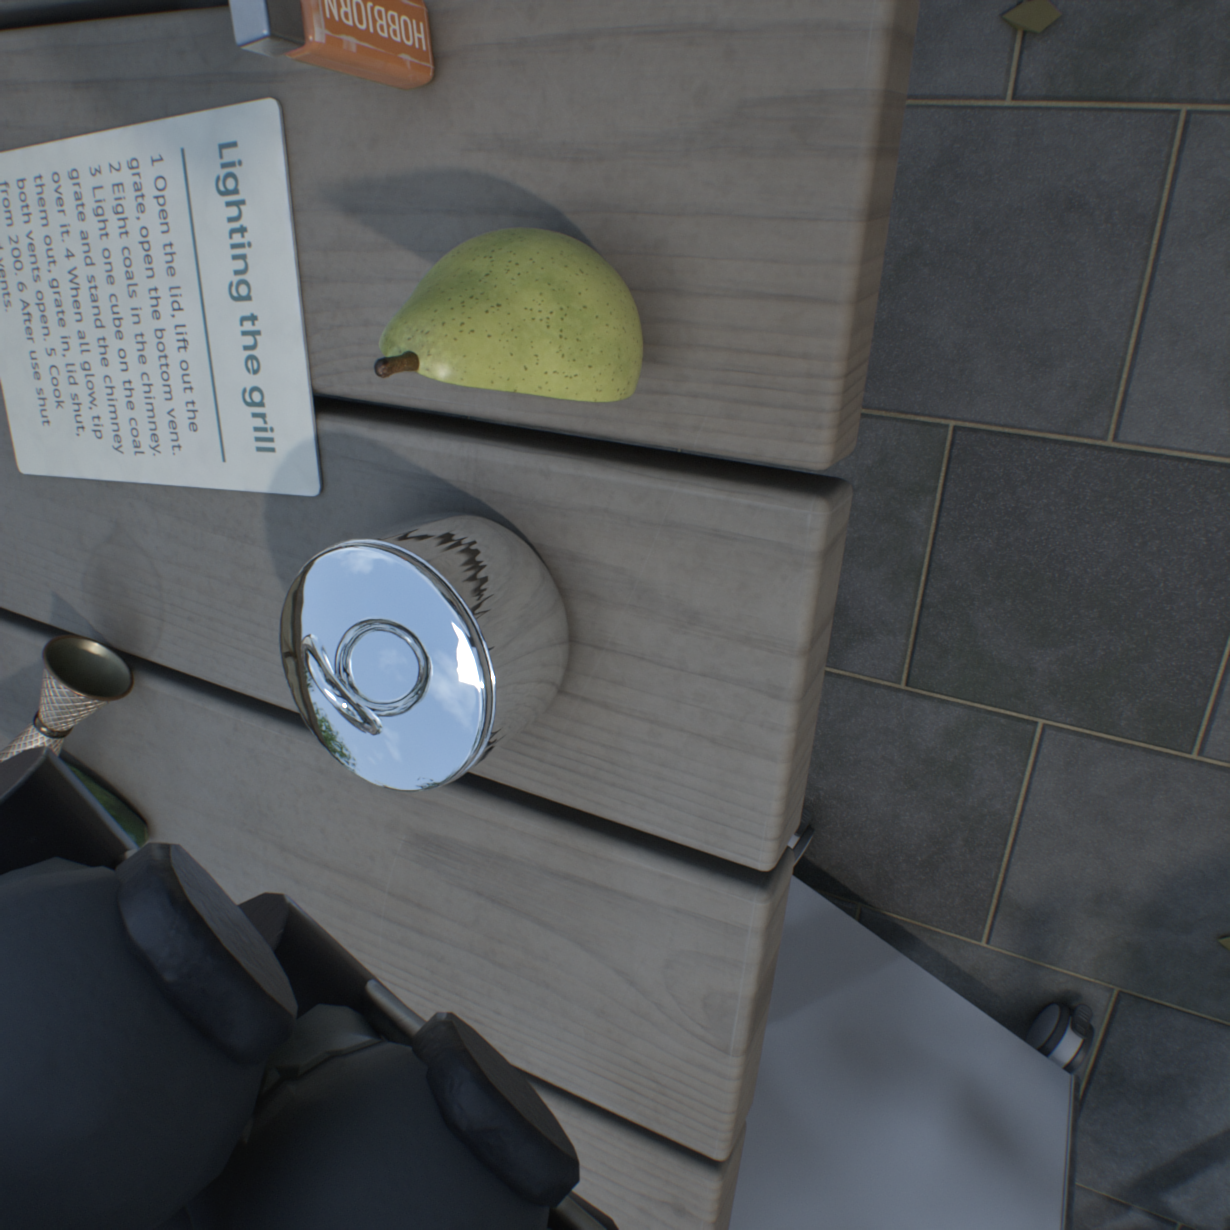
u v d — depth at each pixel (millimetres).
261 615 430
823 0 256
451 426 371
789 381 290
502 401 339
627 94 288
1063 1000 1085
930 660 1047
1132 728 968
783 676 319
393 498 375
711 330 297
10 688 549
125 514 455
